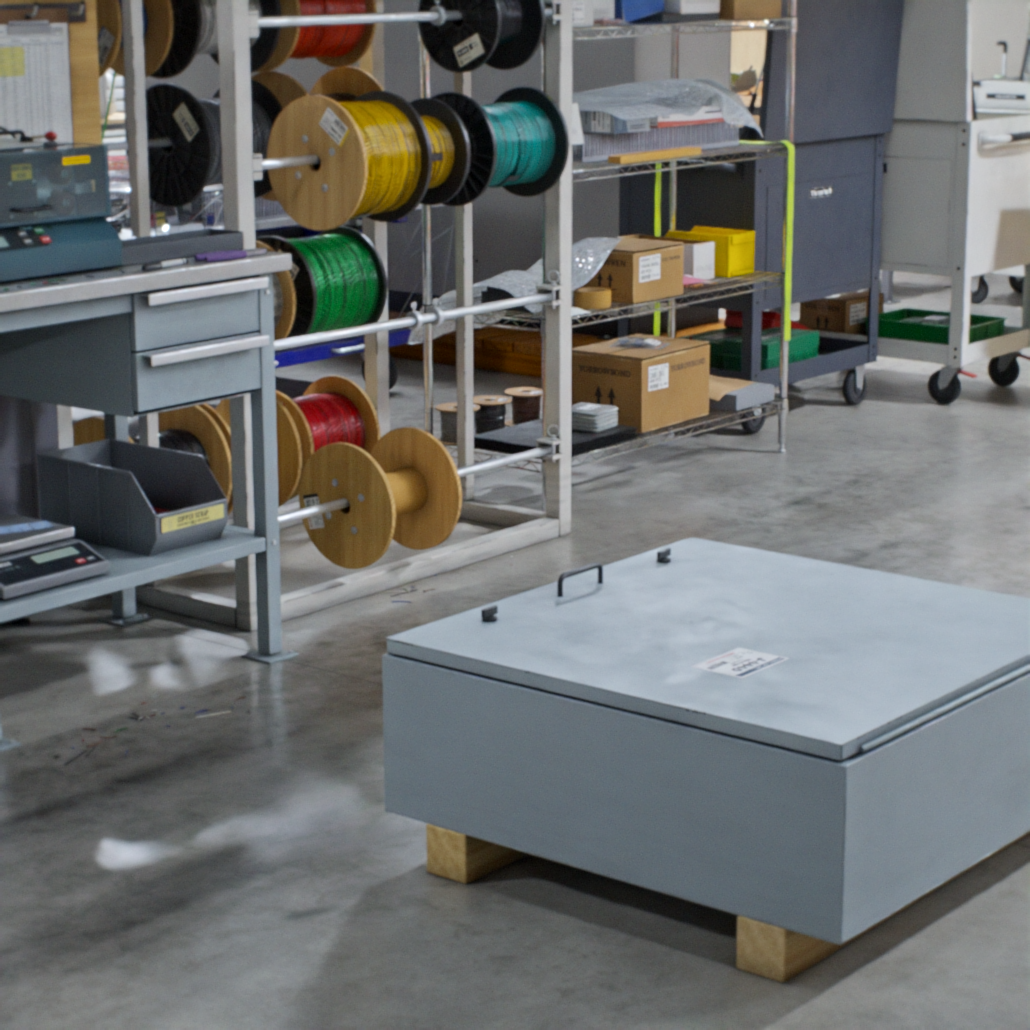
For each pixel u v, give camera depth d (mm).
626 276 6711
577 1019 3517
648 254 6738
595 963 3711
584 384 6993
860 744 3542
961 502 6781
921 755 3672
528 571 6046
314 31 6203
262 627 5297
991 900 3951
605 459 7366
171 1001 3582
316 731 4816
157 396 4928
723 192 7552
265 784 4511
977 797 3844
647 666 3880
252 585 5496
